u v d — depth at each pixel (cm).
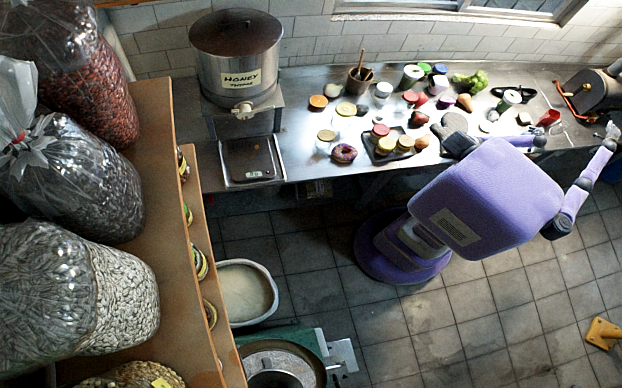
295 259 241.4
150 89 73.3
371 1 153.9
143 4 121.2
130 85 73.2
